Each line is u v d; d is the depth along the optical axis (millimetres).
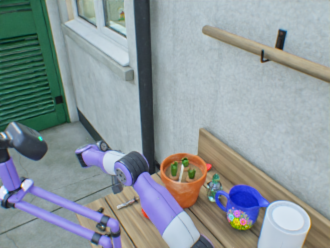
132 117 1822
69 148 2667
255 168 994
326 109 737
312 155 812
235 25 903
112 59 1716
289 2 734
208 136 1151
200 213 1001
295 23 737
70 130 2902
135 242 911
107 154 717
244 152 1045
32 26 2426
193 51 1115
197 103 1196
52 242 1874
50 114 2857
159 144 1613
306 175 850
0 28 2307
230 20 914
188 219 636
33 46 2513
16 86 2596
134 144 1933
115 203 1039
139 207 1024
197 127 1249
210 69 1064
